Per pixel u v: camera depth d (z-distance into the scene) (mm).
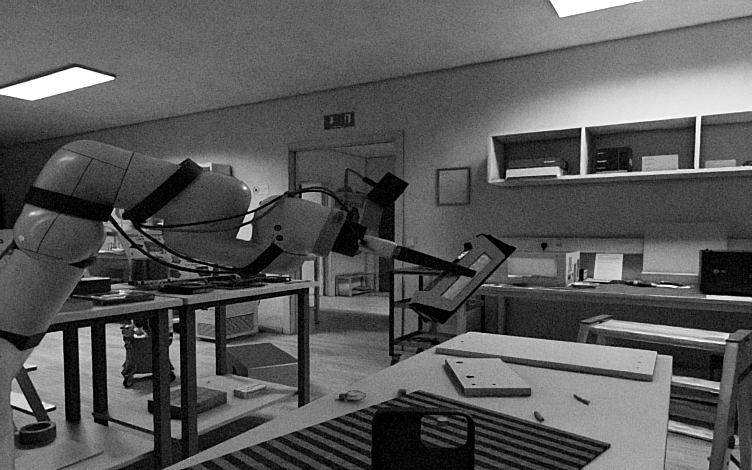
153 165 531
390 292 3352
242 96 4325
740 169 2514
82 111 4873
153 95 4300
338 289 7320
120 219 5633
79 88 4096
